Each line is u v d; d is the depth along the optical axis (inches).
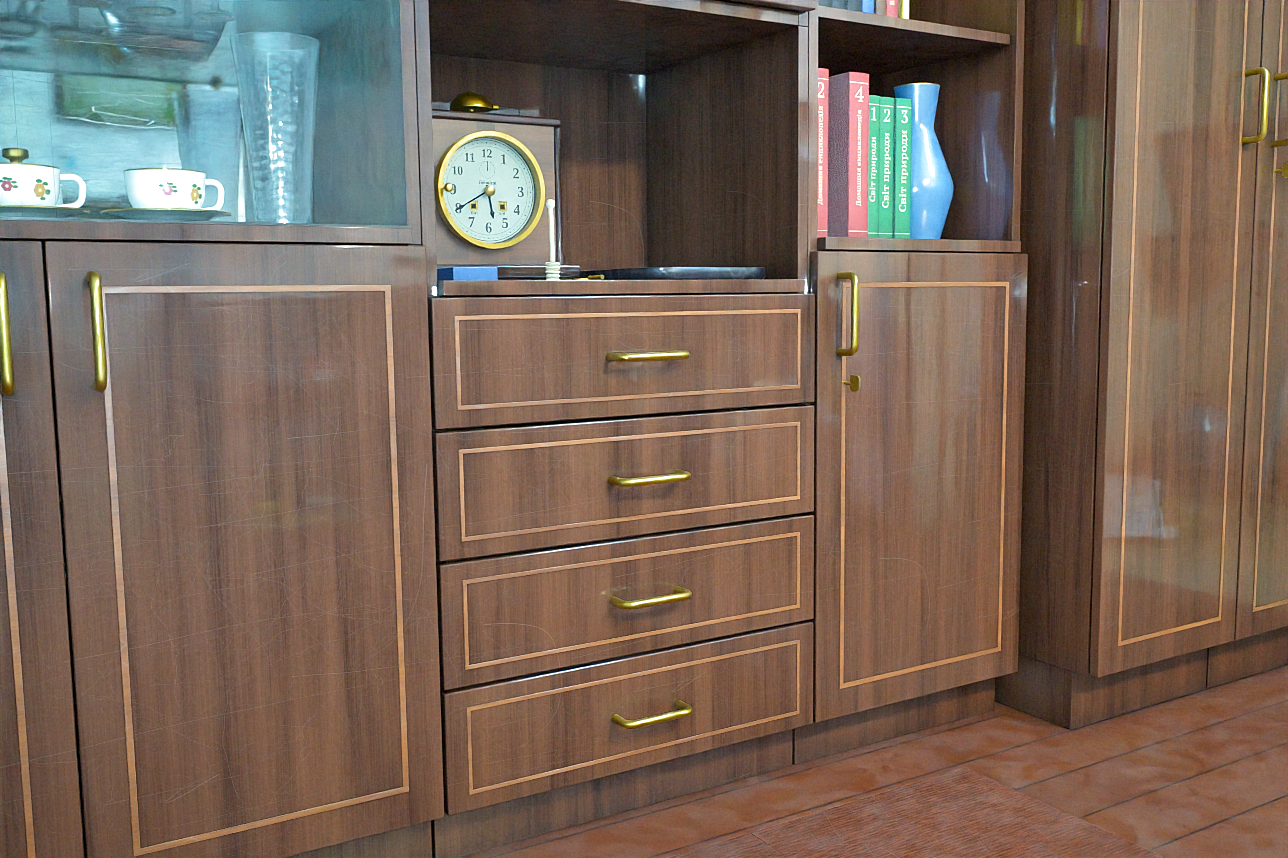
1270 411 80.34
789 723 67.11
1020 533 75.86
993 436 73.74
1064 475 74.26
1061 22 72.13
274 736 51.70
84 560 47.06
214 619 49.91
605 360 58.70
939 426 71.21
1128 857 57.86
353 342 51.96
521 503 56.98
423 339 53.64
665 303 60.24
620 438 59.51
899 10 72.38
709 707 64.03
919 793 65.58
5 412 45.13
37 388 45.63
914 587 71.33
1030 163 74.89
